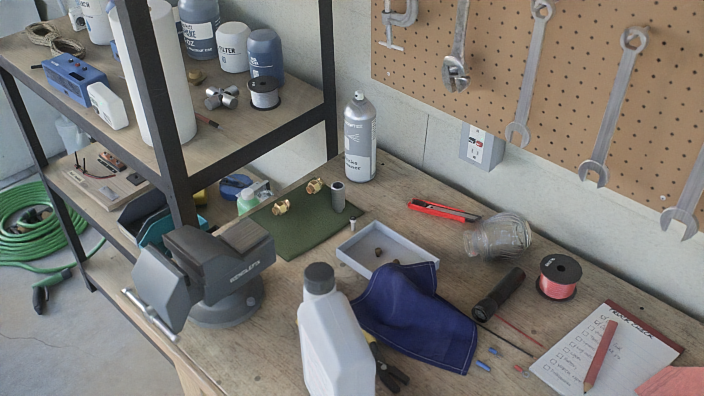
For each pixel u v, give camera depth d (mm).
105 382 2076
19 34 1785
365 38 1397
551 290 1126
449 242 1250
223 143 1375
